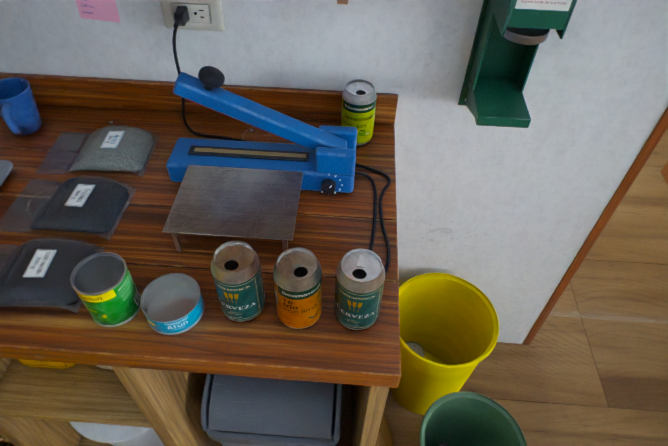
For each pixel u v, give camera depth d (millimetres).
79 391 1025
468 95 994
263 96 1031
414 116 1061
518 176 1163
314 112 1051
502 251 1364
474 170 1159
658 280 1908
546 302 1526
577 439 1502
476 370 1647
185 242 832
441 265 1429
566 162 1122
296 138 853
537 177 1161
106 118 1060
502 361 1670
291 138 853
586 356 1687
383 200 907
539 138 1079
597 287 1882
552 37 912
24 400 1011
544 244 1331
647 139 1060
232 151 907
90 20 952
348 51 961
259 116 826
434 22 907
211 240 836
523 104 911
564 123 1047
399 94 1023
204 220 792
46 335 712
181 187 842
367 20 913
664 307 1826
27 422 1139
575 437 1506
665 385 1622
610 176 1143
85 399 1014
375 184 935
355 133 884
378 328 728
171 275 745
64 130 1030
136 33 965
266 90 1020
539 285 1465
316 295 672
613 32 897
